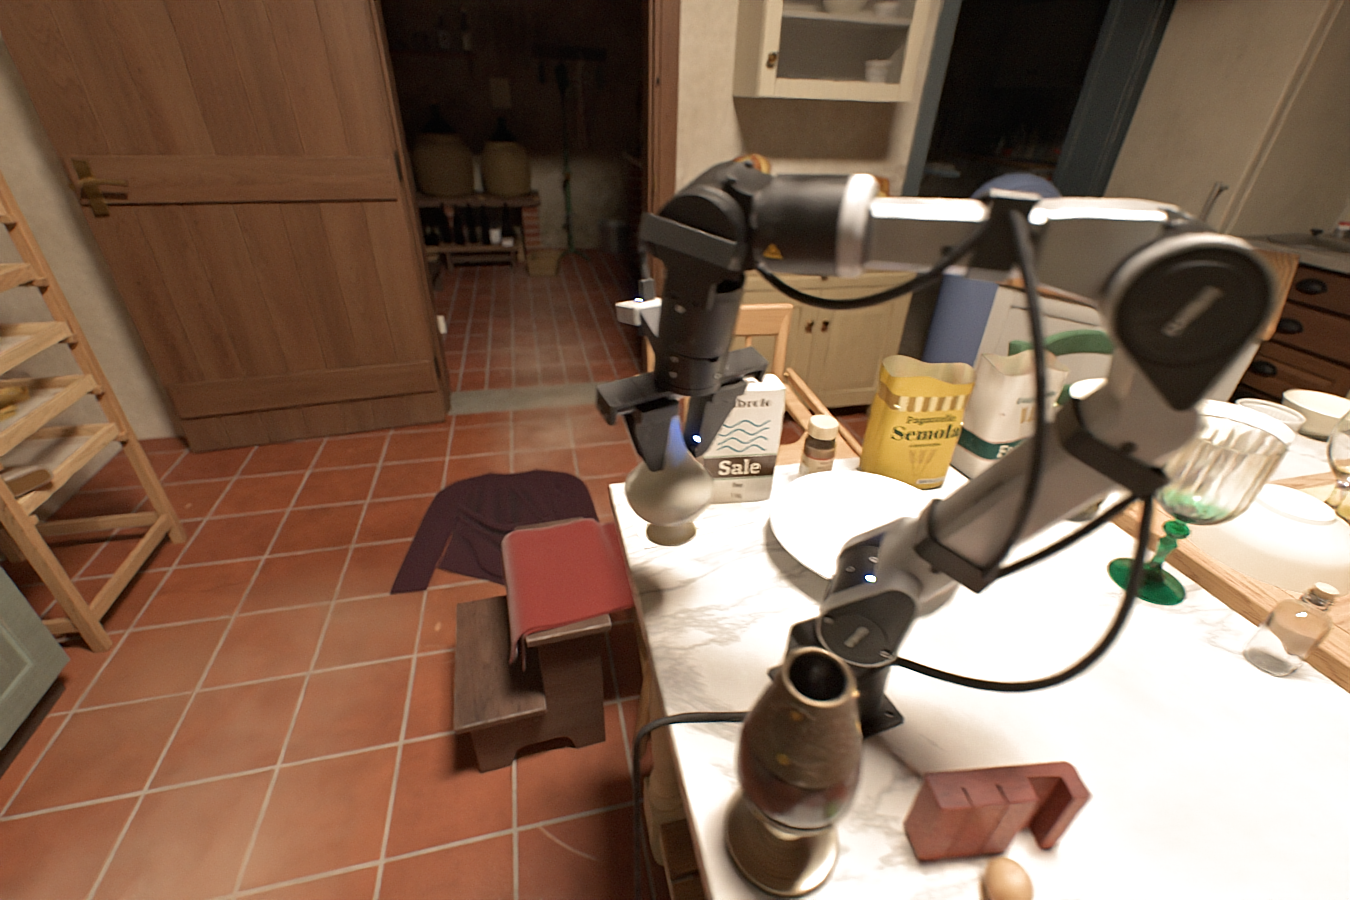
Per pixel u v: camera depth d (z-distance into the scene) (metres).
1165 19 2.612
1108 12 2.789
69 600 1.477
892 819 0.451
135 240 2.002
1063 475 0.348
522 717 1.239
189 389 2.265
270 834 1.211
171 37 1.793
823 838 0.430
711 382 0.455
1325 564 0.635
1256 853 0.439
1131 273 0.275
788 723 0.340
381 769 1.333
